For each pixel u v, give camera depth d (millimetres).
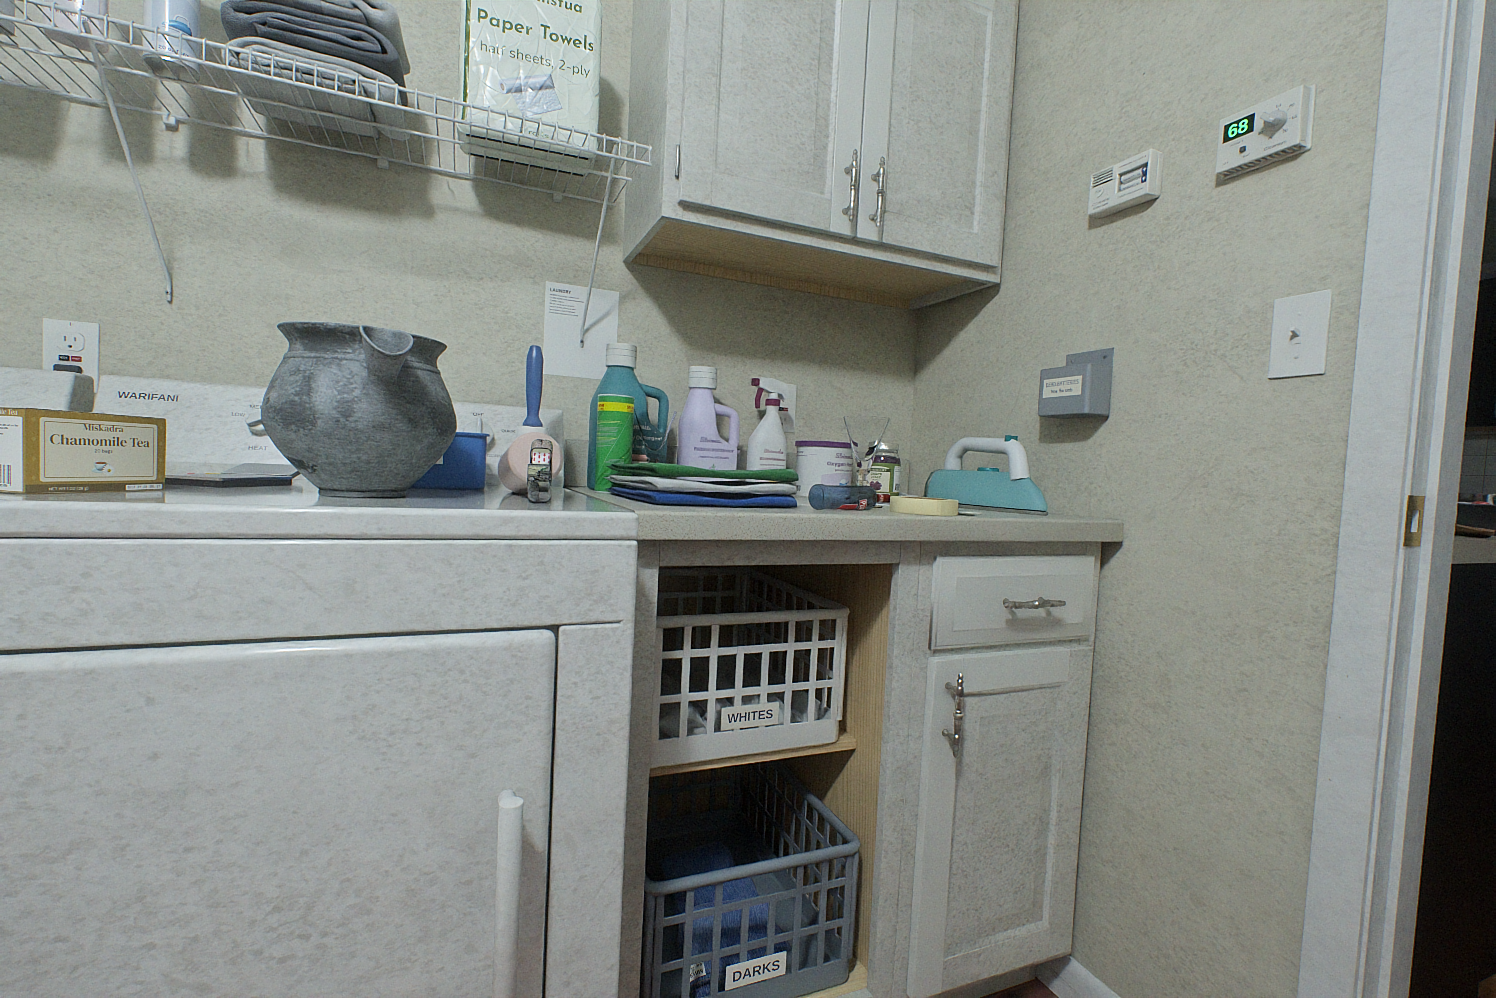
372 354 656
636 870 898
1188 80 1103
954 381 1606
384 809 633
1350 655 869
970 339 1560
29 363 1079
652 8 1256
